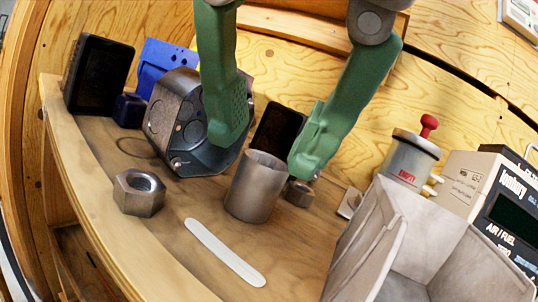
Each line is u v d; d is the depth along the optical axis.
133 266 0.081
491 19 0.274
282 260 0.137
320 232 0.195
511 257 0.138
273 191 0.163
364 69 0.083
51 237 0.286
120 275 0.075
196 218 0.142
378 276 0.059
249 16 0.487
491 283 0.071
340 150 0.442
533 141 0.243
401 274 0.155
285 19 0.448
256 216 0.165
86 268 0.289
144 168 0.168
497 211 0.156
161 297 0.074
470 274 0.097
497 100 0.298
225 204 0.172
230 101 0.119
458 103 0.334
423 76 0.365
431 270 0.144
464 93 0.327
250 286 0.104
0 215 0.217
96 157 0.143
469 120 0.324
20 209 0.303
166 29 0.526
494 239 0.155
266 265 0.126
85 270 0.284
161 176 0.170
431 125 0.231
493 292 0.065
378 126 0.409
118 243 0.088
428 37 0.353
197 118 0.235
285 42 0.490
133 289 0.071
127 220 0.106
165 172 0.180
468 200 0.194
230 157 0.235
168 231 0.117
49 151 0.278
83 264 0.292
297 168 0.124
